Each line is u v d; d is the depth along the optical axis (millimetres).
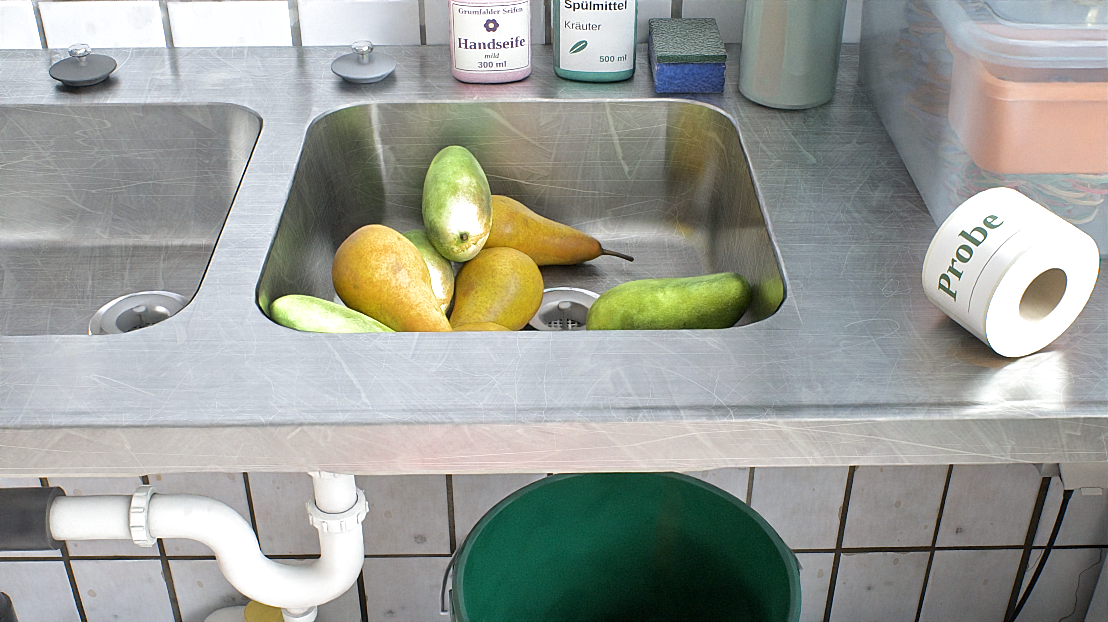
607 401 801
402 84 1201
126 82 1206
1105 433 793
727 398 804
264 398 803
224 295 901
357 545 1267
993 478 1608
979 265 804
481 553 1239
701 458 797
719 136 1163
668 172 1208
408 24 1266
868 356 841
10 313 1135
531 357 840
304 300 937
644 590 1378
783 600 1194
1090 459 804
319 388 812
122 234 1226
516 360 837
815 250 953
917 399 803
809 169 1060
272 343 853
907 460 801
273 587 1290
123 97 1178
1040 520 1650
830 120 1138
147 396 805
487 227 1076
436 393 808
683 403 800
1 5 1247
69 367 830
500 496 1609
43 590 1687
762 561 1244
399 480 1592
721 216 1168
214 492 1597
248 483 1593
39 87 1197
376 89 1192
